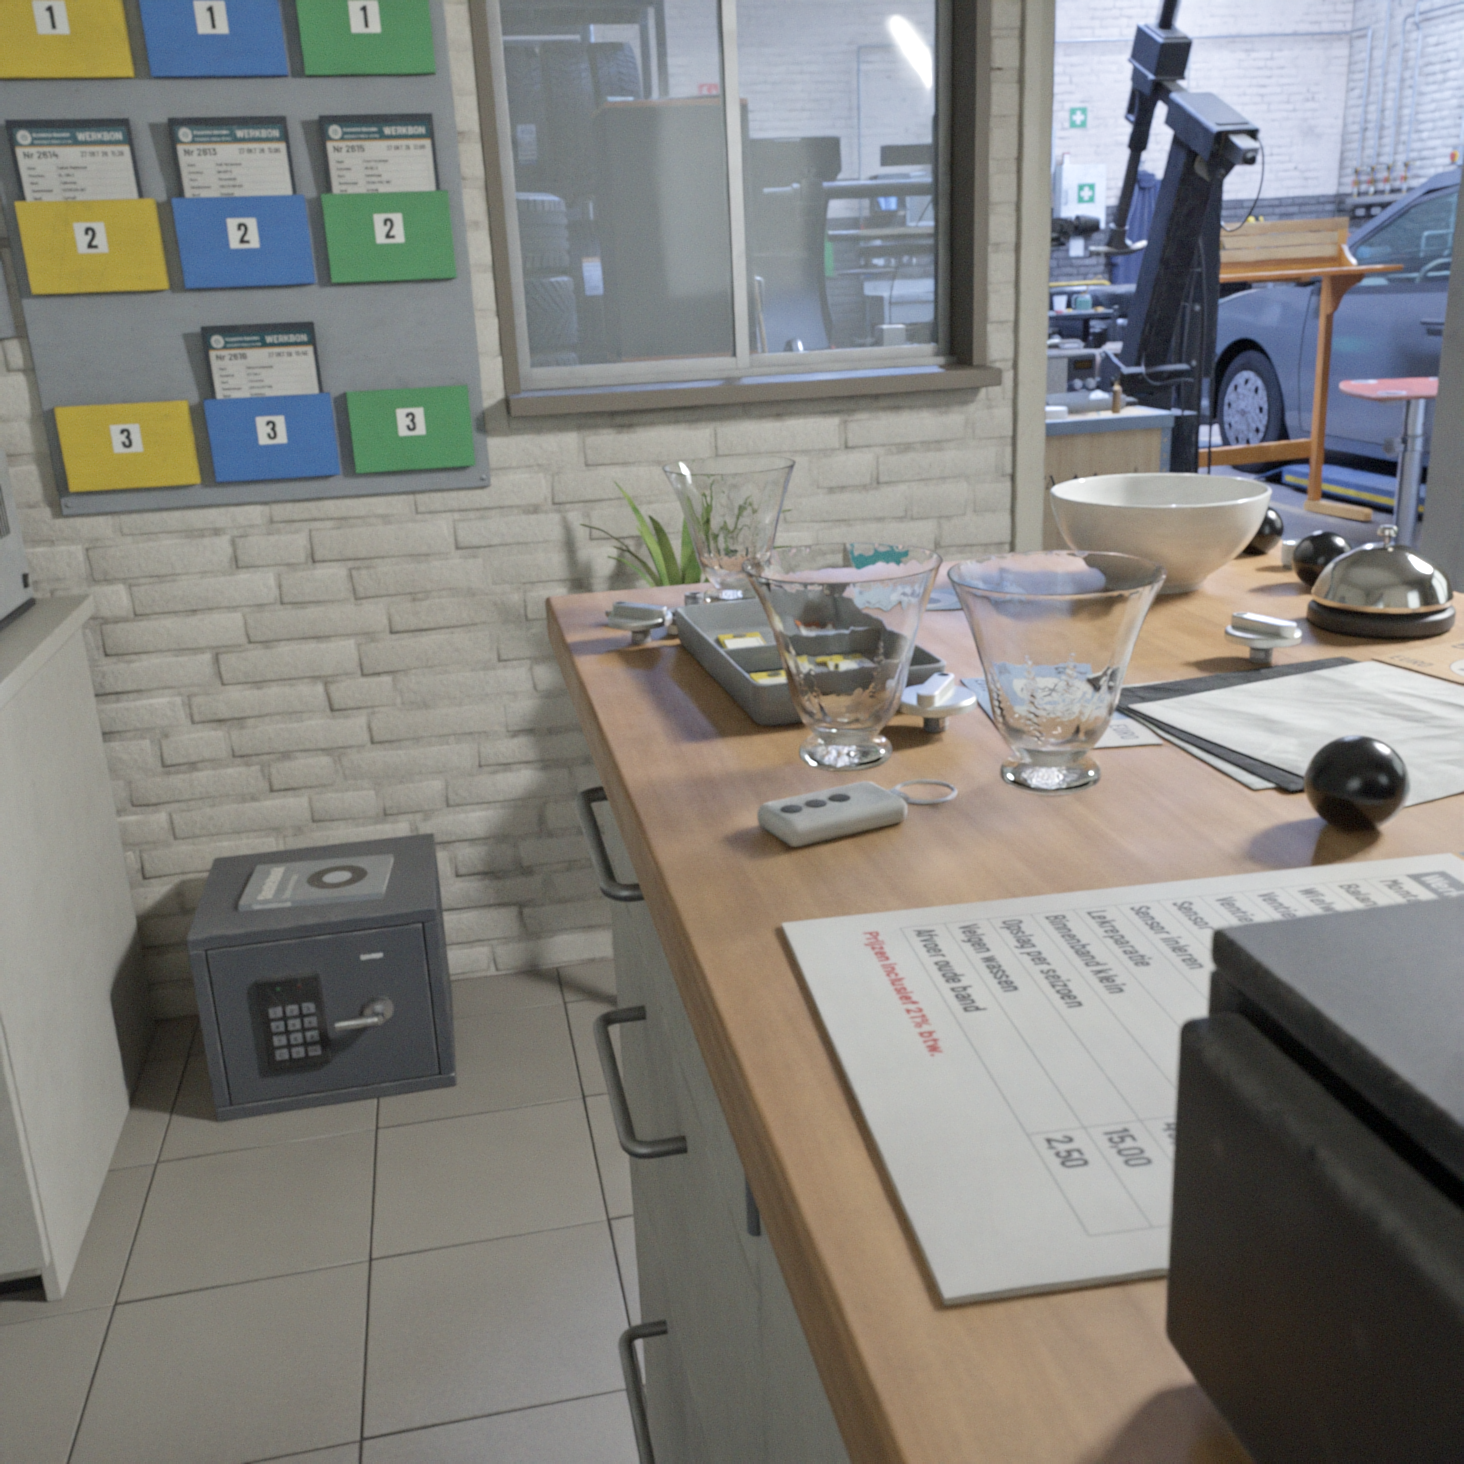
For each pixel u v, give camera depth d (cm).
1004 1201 38.0
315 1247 189.2
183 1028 246.1
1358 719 73.8
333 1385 165.8
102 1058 210.7
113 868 228.1
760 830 63.8
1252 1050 27.3
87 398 217.4
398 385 225.7
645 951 95.0
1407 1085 24.0
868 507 248.2
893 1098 42.8
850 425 243.5
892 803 63.3
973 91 232.7
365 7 208.3
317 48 208.6
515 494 235.4
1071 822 63.2
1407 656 84.9
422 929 216.5
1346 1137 24.6
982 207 237.3
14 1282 183.3
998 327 244.0
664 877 59.5
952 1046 45.5
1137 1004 47.5
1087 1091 42.8
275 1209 197.2
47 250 209.0
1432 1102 23.4
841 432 243.8
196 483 222.0
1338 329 673.4
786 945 53.1
